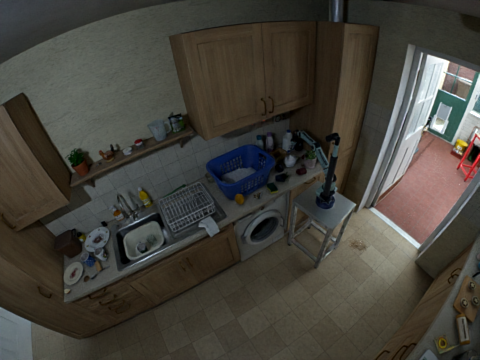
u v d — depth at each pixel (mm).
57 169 1117
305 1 1469
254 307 1927
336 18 1403
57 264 1319
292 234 2260
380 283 1898
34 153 879
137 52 1145
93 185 1450
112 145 1337
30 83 863
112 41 1021
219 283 2151
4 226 890
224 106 1384
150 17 1052
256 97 1478
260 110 1557
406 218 2432
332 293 1924
